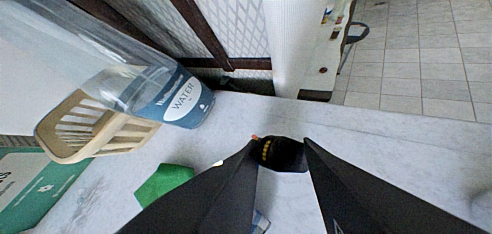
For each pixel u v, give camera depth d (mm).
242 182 52
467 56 969
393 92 989
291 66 134
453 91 883
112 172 192
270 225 105
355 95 1060
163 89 115
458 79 911
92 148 135
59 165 185
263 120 165
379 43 1249
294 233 105
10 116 245
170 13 139
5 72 228
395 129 121
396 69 1073
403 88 983
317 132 139
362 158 117
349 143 125
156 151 189
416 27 1221
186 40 180
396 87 1001
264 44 147
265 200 121
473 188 91
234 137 164
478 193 89
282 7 73
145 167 180
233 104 193
